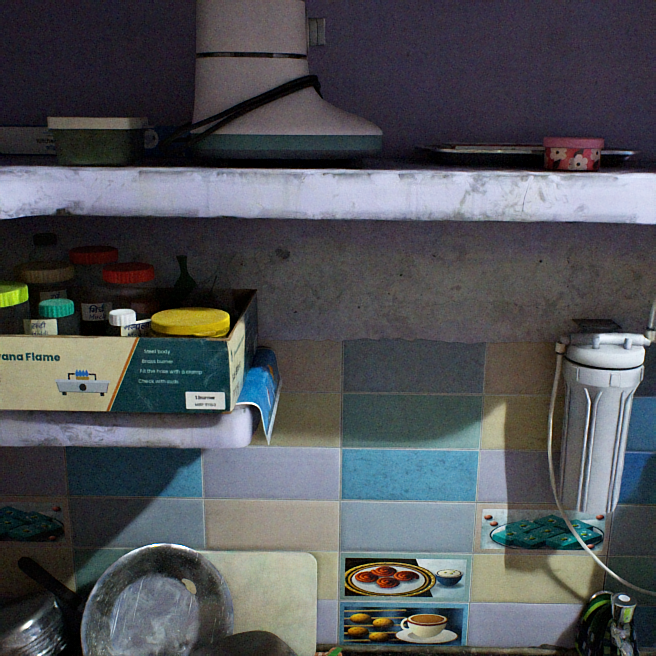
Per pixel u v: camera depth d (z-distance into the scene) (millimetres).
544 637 1424
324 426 1319
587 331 1270
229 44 912
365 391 1303
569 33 1158
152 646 1331
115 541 1382
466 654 1422
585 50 1164
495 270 1255
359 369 1291
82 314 1140
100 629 1289
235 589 1380
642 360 1175
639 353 1166
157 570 1363
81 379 981
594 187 902
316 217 917
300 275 1260
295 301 1271
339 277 1260
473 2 1148
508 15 1152
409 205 912
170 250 1252
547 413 1308
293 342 1280
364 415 1312
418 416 1312
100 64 1177
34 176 903
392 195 910
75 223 1242
